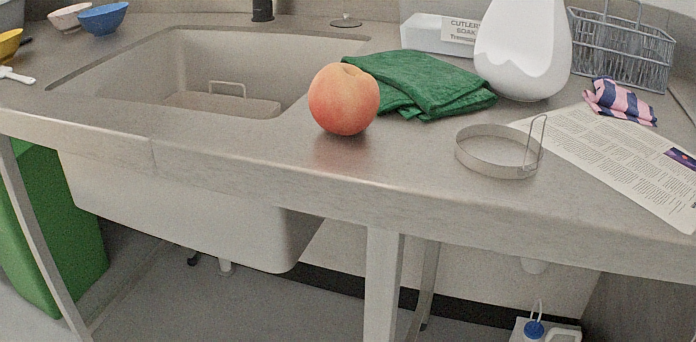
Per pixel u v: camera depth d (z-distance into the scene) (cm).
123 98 93.7
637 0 72.2
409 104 58.6
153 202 71.5
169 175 52.8
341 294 155.4
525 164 49.4
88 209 80.5
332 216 47.8
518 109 62.6
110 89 89.1
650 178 47.4
